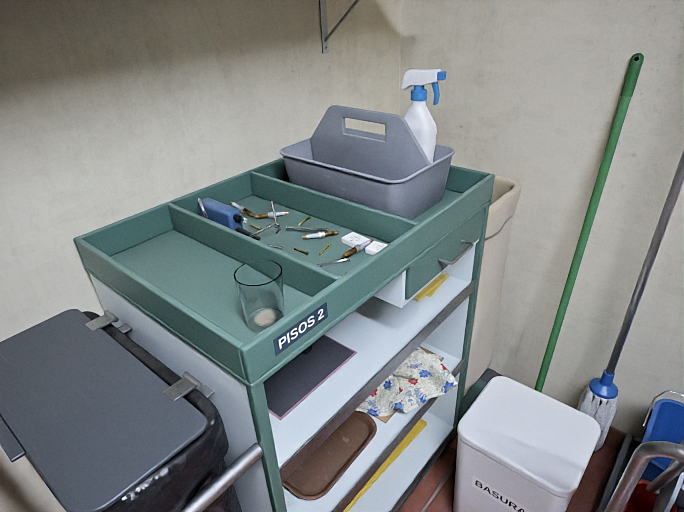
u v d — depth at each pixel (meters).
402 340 1.038
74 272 0.940
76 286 0.952
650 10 1.077
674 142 1.155
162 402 0.673
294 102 1.251
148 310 0.769
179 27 0.948
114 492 0.556
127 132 0.934
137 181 0.982
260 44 1.111
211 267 0.888
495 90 1.387
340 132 1.097
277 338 0.634
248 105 1.139
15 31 0.746
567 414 1.251
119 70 0.885
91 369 0.738
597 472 1.574
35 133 0.812
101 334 0.812
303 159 1.046
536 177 1.419
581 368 1.603
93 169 0.905
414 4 1.436
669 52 1.087
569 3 1.173
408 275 0.896
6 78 0.756
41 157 0.830
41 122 0.813
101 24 0.838
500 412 1.267
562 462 1.131
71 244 0.918
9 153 0.791
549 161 1.373
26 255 0.862
